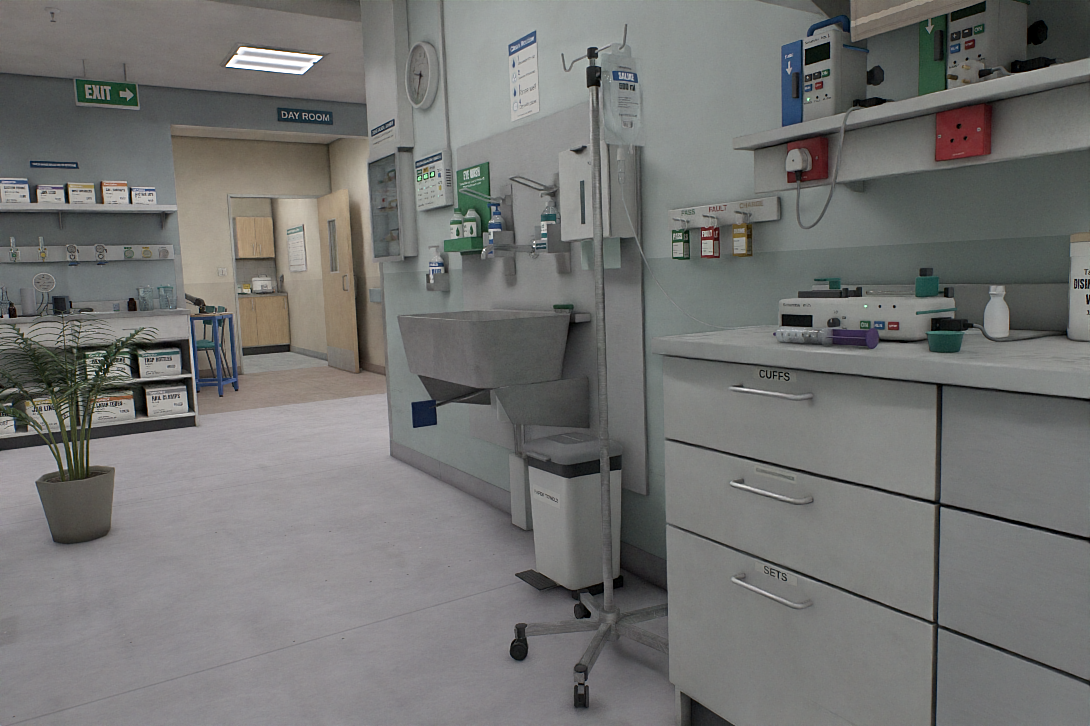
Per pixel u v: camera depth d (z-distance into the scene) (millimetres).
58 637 2360
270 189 9086
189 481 4189
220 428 5706
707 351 1520
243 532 3292
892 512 1229
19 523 3543
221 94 6183
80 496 3199
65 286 5715
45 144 5587
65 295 5719
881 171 1482
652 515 2568
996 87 1249
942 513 1159
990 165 1556
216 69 5539
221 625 2400
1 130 5445
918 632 1210
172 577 2813
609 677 2006
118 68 5421
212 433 5524
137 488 4083
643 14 2386
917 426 1180
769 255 2053
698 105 2223
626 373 2598
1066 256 1455
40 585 2784
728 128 2135
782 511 1421
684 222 2292
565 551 2470
